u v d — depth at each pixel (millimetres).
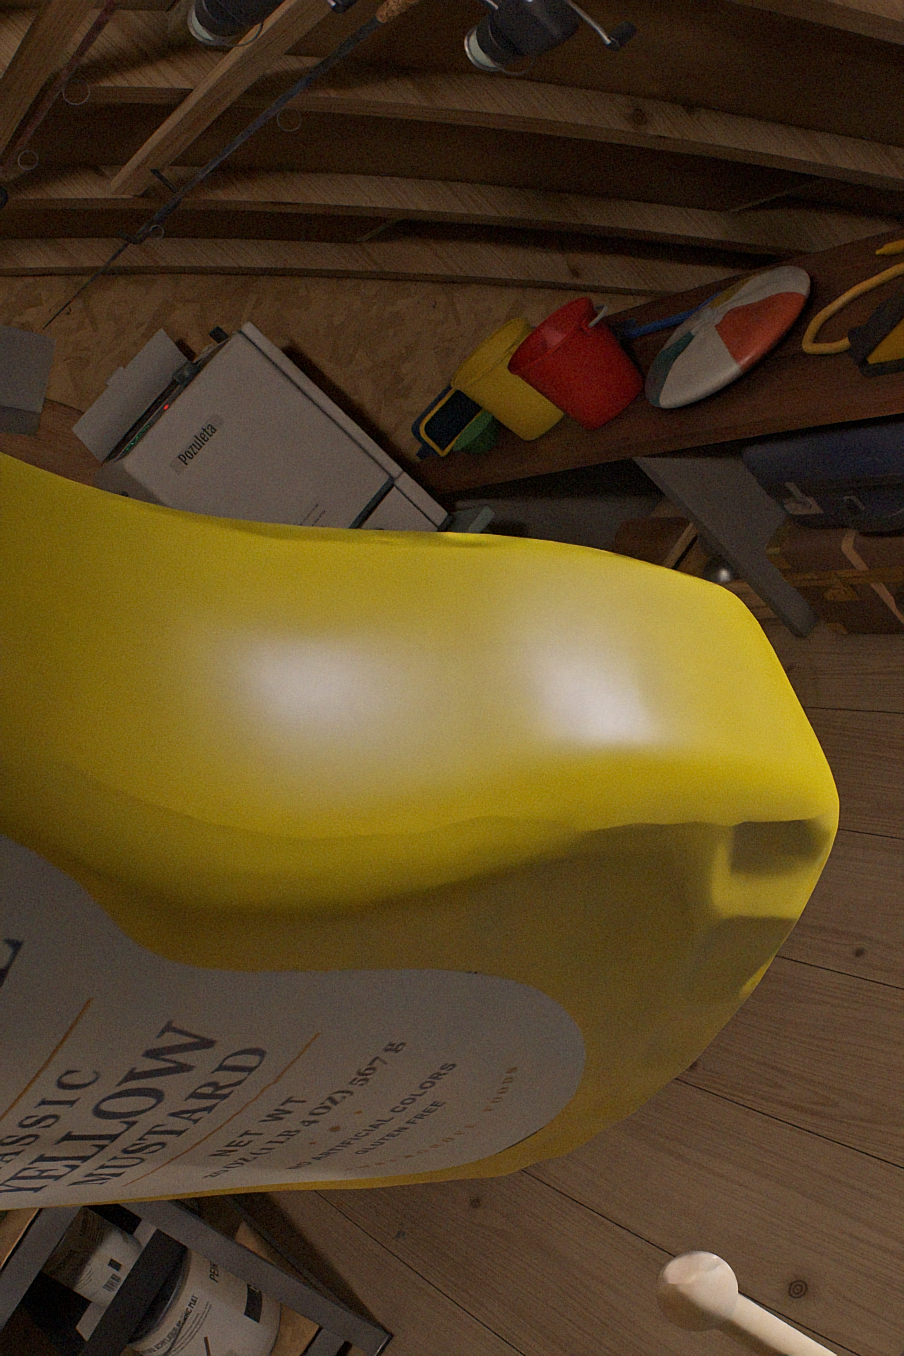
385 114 1712
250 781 118
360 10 1463
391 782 127
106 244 2314
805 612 2306
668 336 2289
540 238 2777
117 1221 2021
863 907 1835
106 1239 1870
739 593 2499
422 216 2238
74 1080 124
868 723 2065
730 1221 1648
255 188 2043
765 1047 1793
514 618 142
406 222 2619
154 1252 1814
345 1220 2149
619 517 2963
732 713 153
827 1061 1709
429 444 2613
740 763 150
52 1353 2098
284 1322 1901
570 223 2350
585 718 139
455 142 2004
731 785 148
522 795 134
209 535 130
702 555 2627
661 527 2719
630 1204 1773
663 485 2149
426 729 131
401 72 1667
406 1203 2075
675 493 2152
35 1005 113
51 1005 114
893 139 2062
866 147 2077
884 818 1914
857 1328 1439
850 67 1740
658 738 143
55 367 2378
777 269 2003
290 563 134
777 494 2034
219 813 115
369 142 1966
